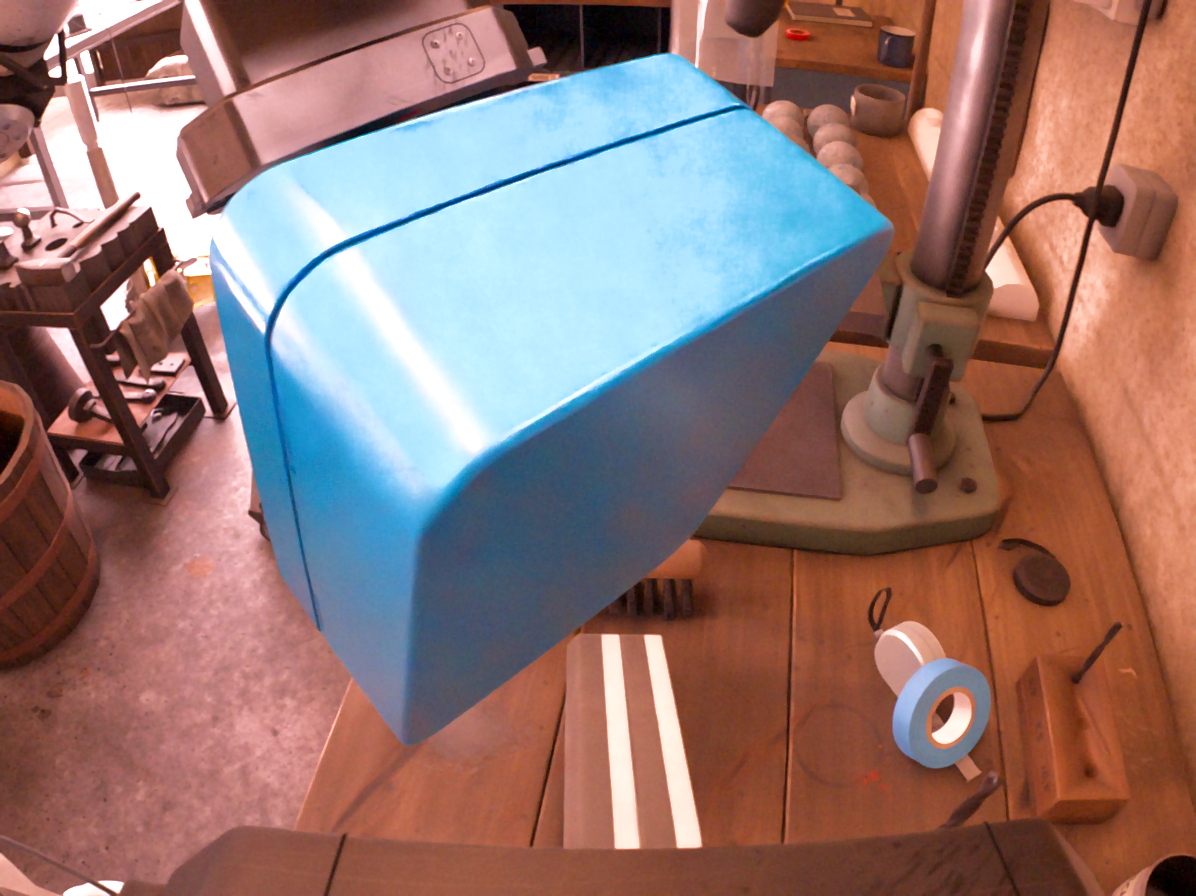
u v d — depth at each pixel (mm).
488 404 134
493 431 132
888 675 574
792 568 673
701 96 206
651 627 627
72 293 1511
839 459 707
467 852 75
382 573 165
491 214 160
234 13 196
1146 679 562
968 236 544
